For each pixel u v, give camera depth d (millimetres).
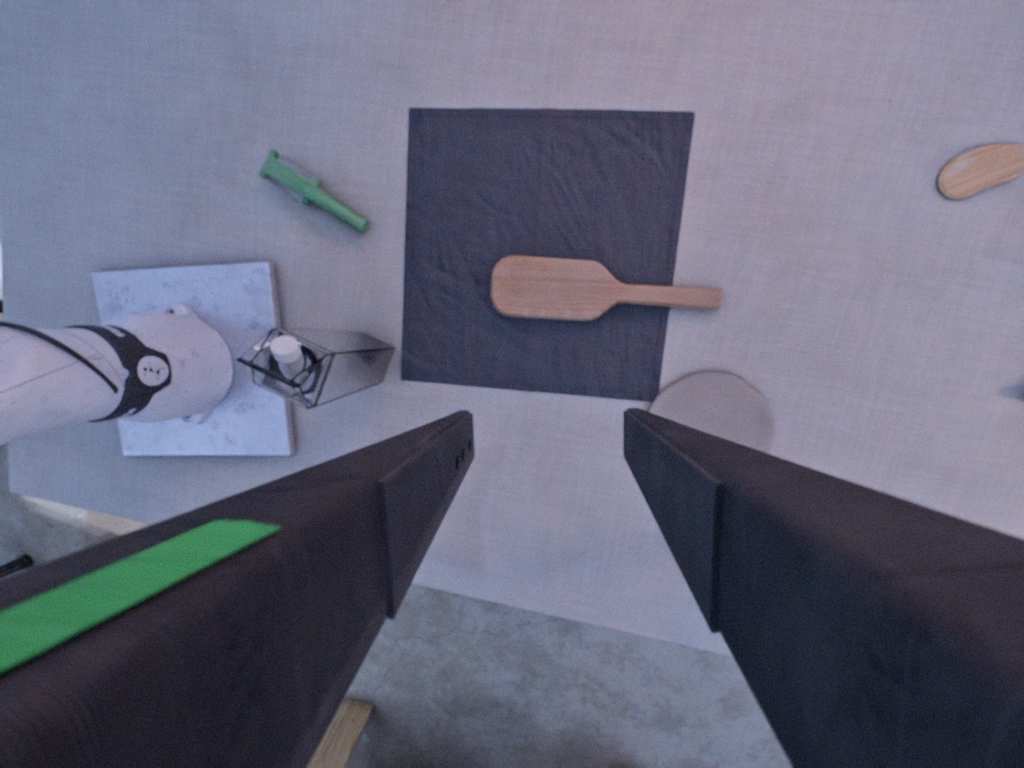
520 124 515
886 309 502
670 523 71
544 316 534
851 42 466
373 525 55
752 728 1466
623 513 576
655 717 1501
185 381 530
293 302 583
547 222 528
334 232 562
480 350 563
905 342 505
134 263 601
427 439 81
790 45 473
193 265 591
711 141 496
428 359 573
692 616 587
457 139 526
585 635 1484
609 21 489
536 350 554
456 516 604
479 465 589
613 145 507
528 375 560
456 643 1546
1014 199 471
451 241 545
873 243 493
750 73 481
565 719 1543
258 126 552
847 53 468
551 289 526
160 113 564
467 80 515
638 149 505
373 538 55
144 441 625
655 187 509
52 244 611
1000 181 465
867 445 527
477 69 512
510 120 516
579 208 522
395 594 59
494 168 526
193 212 580
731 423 534
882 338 507
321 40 527
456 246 546
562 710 1539
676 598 586
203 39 543
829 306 508
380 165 542
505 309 536
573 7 491
